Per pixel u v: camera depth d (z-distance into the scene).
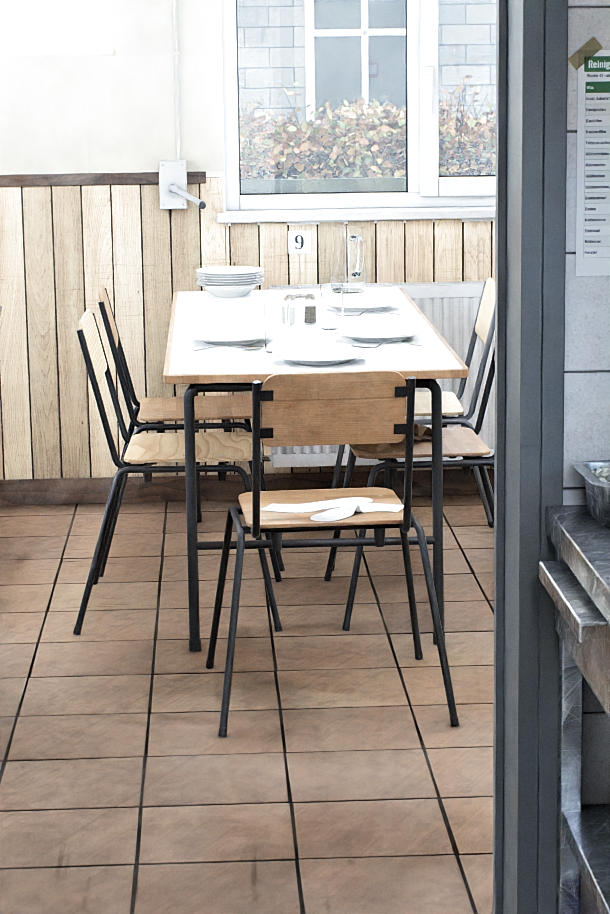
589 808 2.893
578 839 2.781
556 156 2.741
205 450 5.597
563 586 2.598
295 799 4.269
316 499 4.970
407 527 4.727
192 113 6.856
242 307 6.352
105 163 6.874
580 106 2.738
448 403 6.283
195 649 5.323
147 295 6.964
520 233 2.766
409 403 4.598
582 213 2.765
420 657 5.230
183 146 6.875
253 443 4.602
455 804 4.232
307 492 5.050
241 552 4.696
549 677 2.878
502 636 3.010
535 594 2.854
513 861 2.967
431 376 5.074
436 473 5.297
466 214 6.935
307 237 6.550
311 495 5.016
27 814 4.207
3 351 6.976
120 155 6.871
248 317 6.113
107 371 5.799
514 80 2.789
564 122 2.733
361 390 4.578
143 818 4.178
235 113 6.957
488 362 6.965
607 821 2.844
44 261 6.926
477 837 4.053
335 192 7.053
